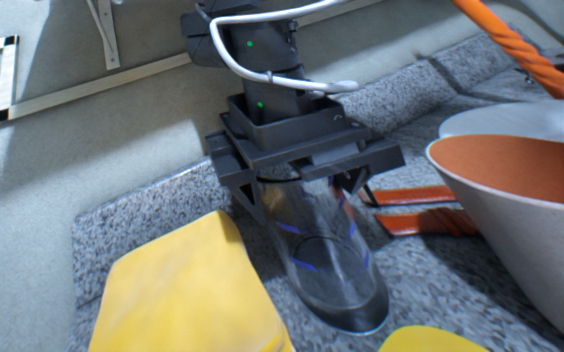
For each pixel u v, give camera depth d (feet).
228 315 0.391
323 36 1.239
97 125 0.893
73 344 0.522
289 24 0.485
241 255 0.486
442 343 0.199
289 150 0.421
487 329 0.346
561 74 0.731
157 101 0.965
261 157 0.416
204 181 0.786
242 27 0.529
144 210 0.728
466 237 0.477
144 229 0.705
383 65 1.183
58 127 0.875
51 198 0.763
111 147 0.859
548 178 0.398
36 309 0.636
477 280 0.405
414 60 1.221
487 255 0.436
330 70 1.134
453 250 0.462
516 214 0.315
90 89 0.933
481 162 0.452
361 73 1.144
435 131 0.863
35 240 0.707
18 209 0.740
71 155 0.832
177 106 0.963
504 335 0.335
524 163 0.418
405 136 0.893
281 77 0.473
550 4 1.600
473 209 0.367
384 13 1.379
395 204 0.604
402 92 1.049
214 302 0.416
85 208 0.759
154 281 0.494
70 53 1.034
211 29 0.508
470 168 0.456
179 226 0.717
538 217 0.298
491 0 1.552
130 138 0.882
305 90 0.481
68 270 0.681
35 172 0.795
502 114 0.757
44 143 0.843
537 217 0.299
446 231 0.493
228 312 0.395
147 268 0.540
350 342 0.380
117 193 0.789
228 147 0.542
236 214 0.749
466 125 0.757
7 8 1.119
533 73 0.775
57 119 0.889
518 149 0.423
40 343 0.607
